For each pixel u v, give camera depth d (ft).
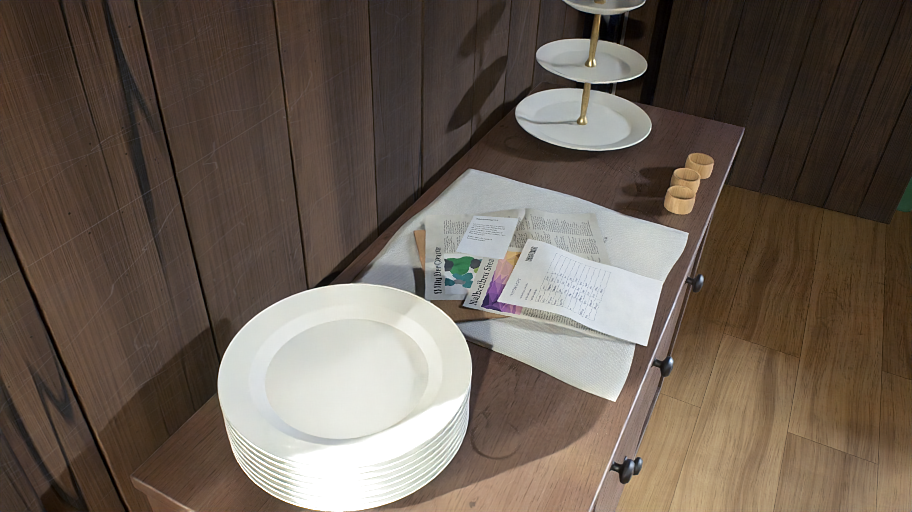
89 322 2.193
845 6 7.804
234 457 2.542
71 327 2.135
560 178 4.163
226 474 2.483
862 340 7.204
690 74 8.963
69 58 1.862
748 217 8.972
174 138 2.288
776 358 6.966
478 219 3.757
